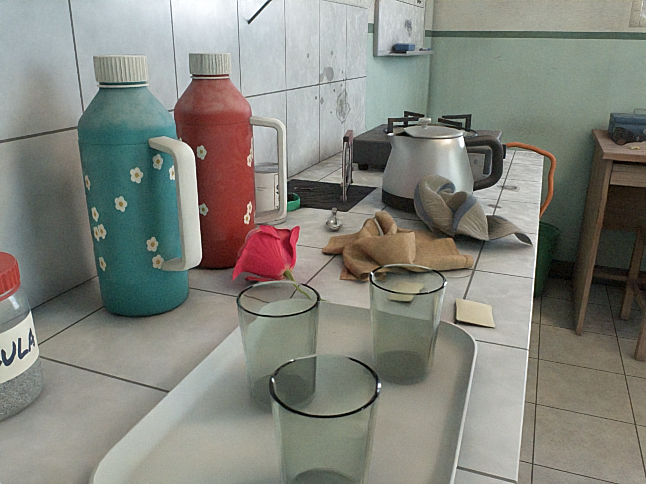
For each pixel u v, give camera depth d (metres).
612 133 2.143
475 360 0.555
